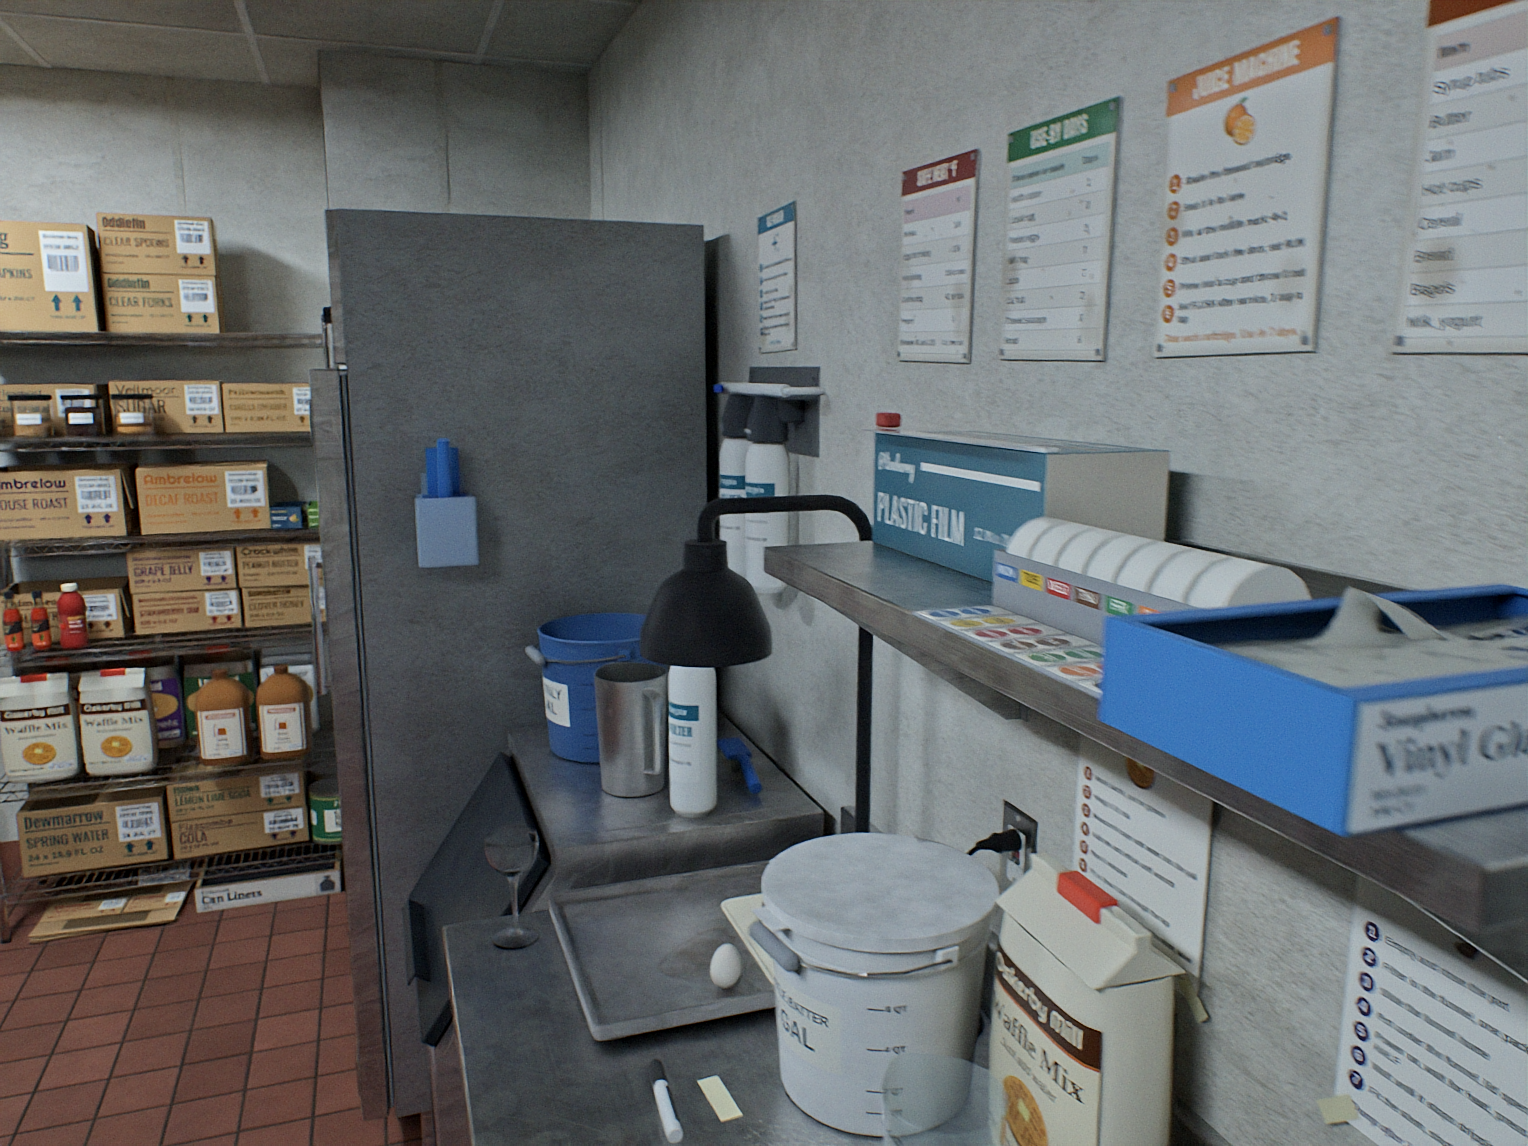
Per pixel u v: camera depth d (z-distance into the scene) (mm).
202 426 3457
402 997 2304
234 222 3628
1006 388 1305
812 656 1947
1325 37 846
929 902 1187
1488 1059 765
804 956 1158
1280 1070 959
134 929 3441
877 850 1315
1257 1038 983
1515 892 452
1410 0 782
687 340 2266
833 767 1886
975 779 1430
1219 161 957
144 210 3539
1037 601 854
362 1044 2296
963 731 1452
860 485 1712
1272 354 920
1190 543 1011
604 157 3309
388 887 2256
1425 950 807
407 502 2140
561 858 1701
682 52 2478
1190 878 1042
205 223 3323
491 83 3378
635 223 2192
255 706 3755
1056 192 1181
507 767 2133
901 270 1530
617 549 2293
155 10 2857
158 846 3571
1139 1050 972
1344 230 845
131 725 3423
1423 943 808
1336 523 869
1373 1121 860
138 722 3429
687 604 1399
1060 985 1004
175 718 3678
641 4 2792
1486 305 737
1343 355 853
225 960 3261
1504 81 717
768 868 1265
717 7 2228
